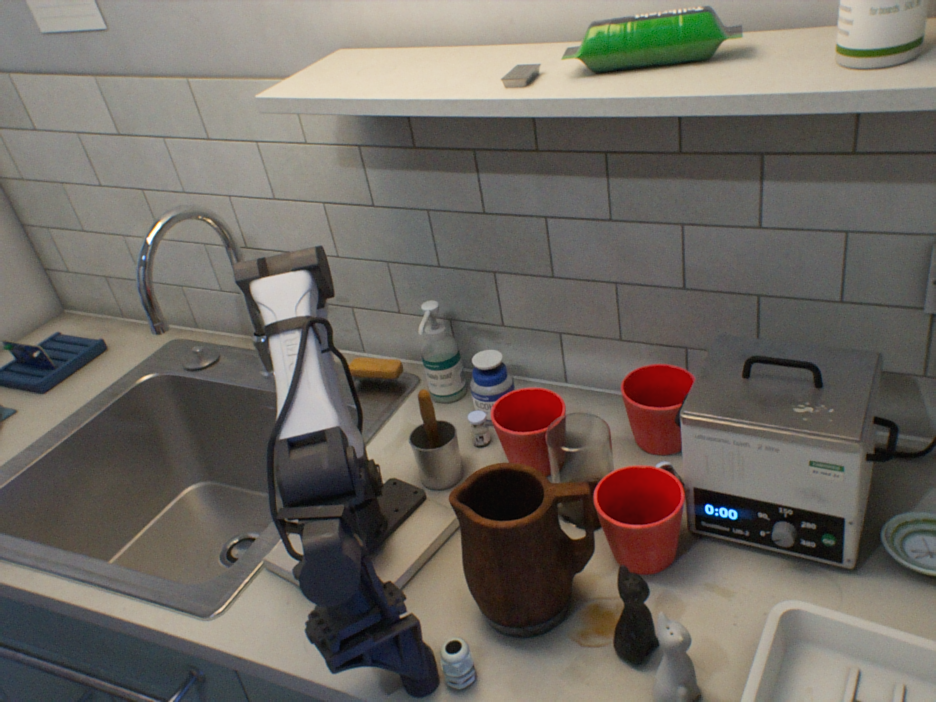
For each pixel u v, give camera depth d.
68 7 1.493
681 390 1.293
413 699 1.008
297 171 1.460
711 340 1.286
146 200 1.665
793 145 1.087
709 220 1.185
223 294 1.716
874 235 1.105
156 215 1.674
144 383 1.685
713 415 1.023
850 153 1.066
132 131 1.578
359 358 1.554
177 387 1.698
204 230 1.639
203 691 1.252
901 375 1.191
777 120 1.079
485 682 1.011
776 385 1.052
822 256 1.146
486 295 1.426
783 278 1.185
